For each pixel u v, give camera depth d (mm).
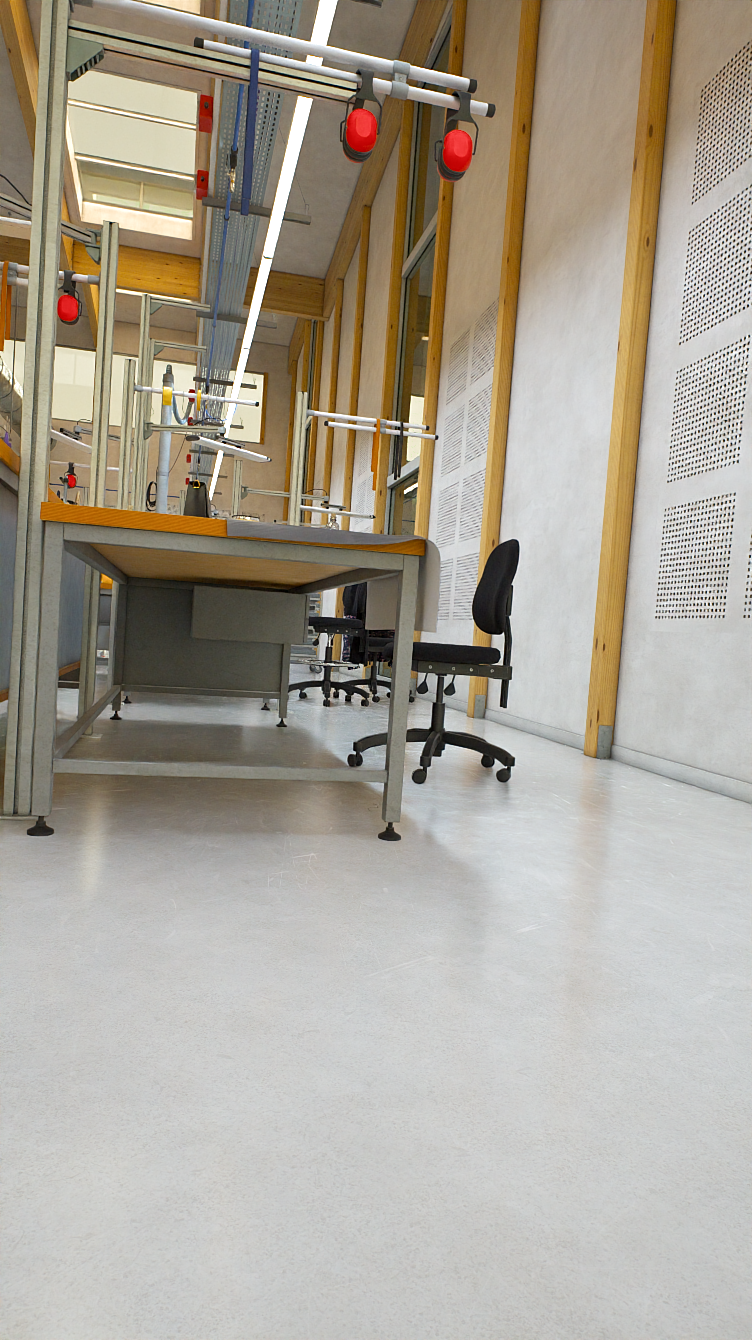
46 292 2000
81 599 3830
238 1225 718
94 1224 707
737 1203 794
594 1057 1059
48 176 2000
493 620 3146
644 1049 1090
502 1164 828
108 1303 627
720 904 1760
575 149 4817
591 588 4327
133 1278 652
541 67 5386
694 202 3616
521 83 5465
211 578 3808
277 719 4736
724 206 3405
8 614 2228
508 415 5598
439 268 7167
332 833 2142
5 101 9878
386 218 9702
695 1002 1250
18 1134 821
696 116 3638
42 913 1428
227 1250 688
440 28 7855
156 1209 730
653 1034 1135
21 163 10951
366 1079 968
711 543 3375
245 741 3738
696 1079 1022
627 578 3982
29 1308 617
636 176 3926
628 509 3961
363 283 10669
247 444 17923
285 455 18118
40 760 1915
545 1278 682
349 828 2210
